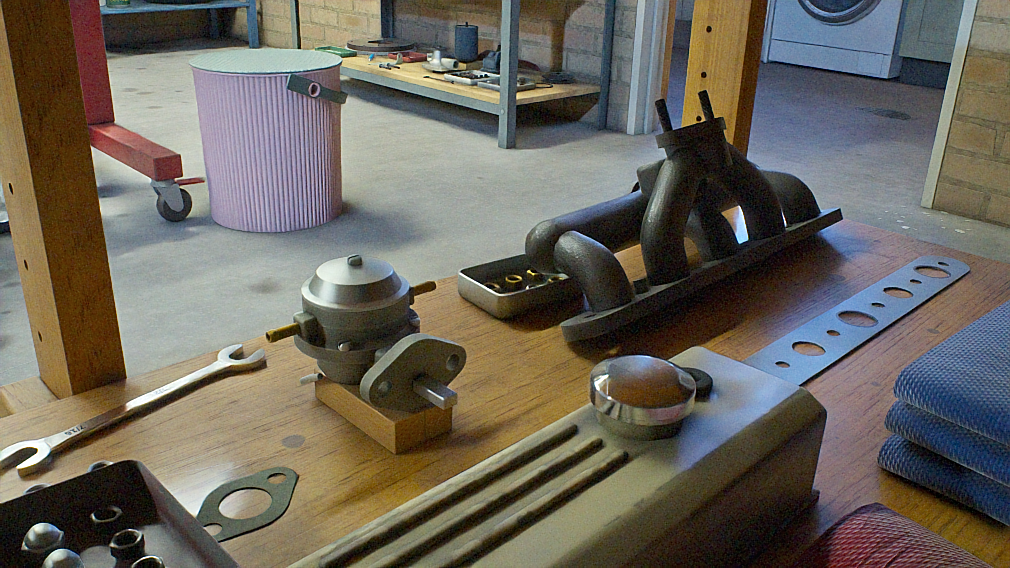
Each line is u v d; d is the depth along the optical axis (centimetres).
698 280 63.9
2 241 172.8
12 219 51.8
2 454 44.4
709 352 45.2
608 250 60.7
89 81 197.0
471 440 48.0
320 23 386.5
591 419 38.8
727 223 69.2
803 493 42.3
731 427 38.5
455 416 50.2
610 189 217.8
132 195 202.4
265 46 425.0
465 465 45.8
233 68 170.9
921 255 77.2
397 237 181.4
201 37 447.7
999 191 198.8
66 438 46.0
